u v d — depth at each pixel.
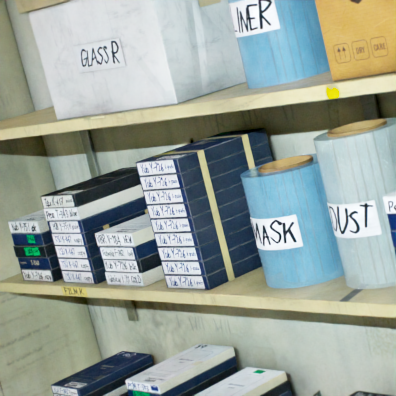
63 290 1.996
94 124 1.754
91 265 1.938
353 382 1.859
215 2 1.668
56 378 2.323
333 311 1.518
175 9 1.625
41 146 2.313
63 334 2.336
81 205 1.925
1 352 2.247
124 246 1.851
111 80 1.718
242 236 1.764
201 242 1.714
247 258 1.770
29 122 1.955
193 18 1.644
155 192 1.749
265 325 1.979
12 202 2.269
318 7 1.376
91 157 2.199
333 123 1.728
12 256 2.267
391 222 1.422
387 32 1.314
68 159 2.272
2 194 2.256
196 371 1.960
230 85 1.683
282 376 1.921
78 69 1.768
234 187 1.756
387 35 1.315
